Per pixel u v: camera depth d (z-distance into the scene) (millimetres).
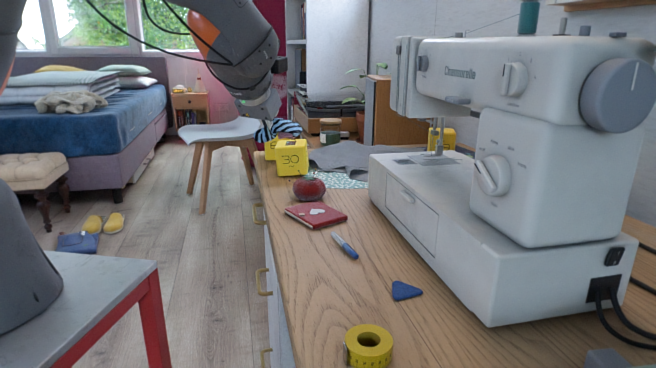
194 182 2956
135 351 1458
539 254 404
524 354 394
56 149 2565
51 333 604
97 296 695
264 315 1665
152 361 857
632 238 434
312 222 659
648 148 725
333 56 2118
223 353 1456
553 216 393
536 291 418
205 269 1998
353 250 572
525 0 476
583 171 385
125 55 4559
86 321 632
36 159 2381
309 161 1007
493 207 442
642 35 721
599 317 419
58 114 2601
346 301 474
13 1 532
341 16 2066
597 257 424
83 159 2622
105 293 704
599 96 337
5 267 610
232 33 698
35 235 2319
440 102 653
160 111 4267
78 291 708
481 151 457
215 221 2539
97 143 2599
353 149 1077
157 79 4584
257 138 979
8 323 603
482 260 420
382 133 1309
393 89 703
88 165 2639
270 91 917
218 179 3323
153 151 3939
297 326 430
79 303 675
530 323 439
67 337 596
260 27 727
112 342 1499
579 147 376
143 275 772
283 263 554
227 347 1486
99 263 799
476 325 435
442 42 544
